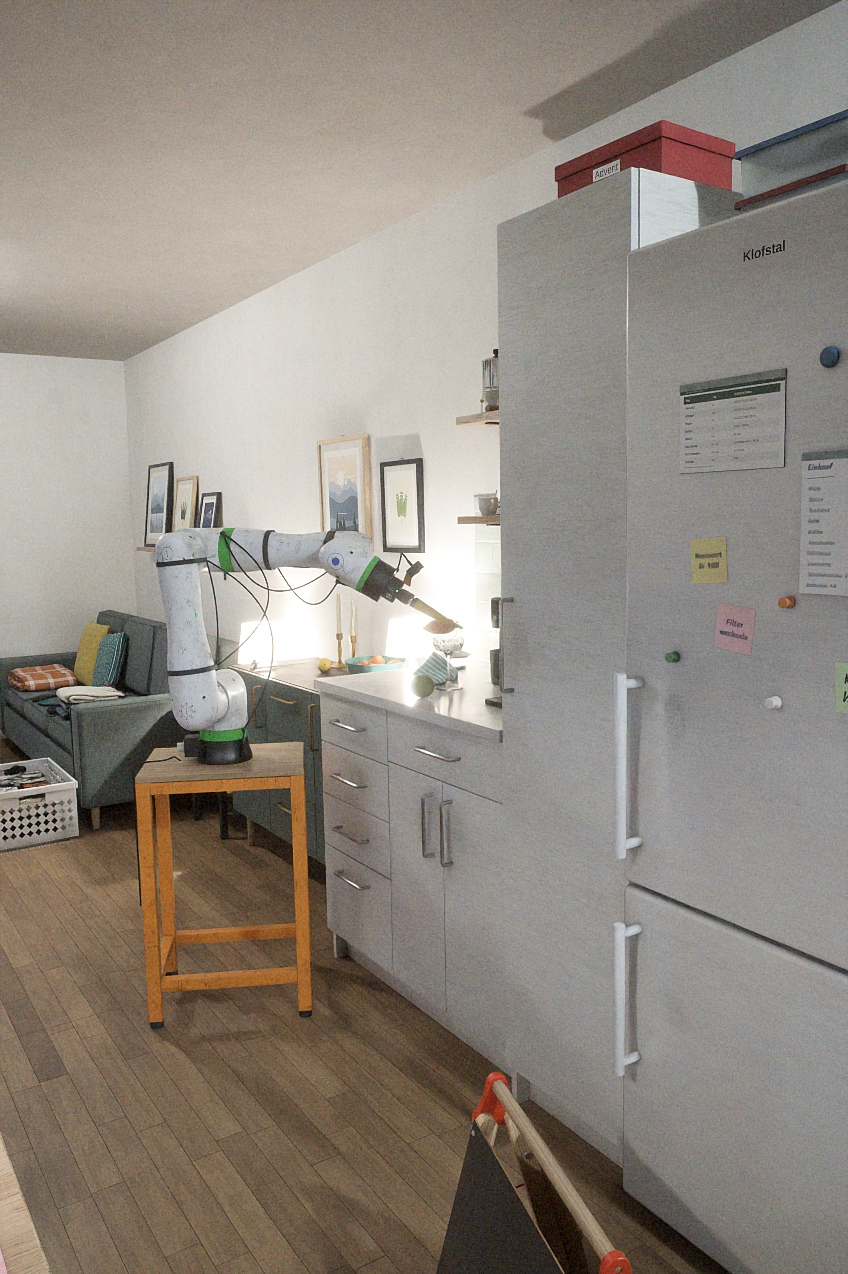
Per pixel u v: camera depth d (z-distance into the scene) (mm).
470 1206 1528
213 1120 2259
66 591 6283
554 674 2030
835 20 2047
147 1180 2054
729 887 1646
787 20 2112
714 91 2320
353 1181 2040
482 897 2349
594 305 1847
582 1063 2052
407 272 3486
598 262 1829
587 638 1937
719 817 1652
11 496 6053
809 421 1449
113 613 5987
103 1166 2101
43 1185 2043
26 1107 2321
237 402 4851
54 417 6152
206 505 5236
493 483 3163
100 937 3280
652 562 1735
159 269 4090
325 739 2988
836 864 1469
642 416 1727
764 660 1550
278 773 2635
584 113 2589
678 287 1636
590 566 1913
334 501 4048
